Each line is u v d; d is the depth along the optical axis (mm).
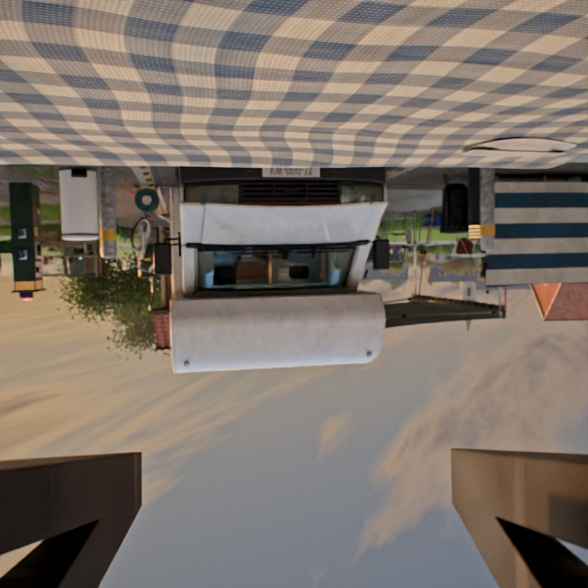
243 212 5043
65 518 78
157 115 279
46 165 5278
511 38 191
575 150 395
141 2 157
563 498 67
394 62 210
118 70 214
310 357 6036
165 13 164
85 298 18551
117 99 251
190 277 5923
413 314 9007
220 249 5628
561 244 6287
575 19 177
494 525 86
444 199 6540
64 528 77
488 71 223
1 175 5797
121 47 191
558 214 6249
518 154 389
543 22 178
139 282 17664
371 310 5940
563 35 189
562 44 197
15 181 6164
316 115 284
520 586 78
